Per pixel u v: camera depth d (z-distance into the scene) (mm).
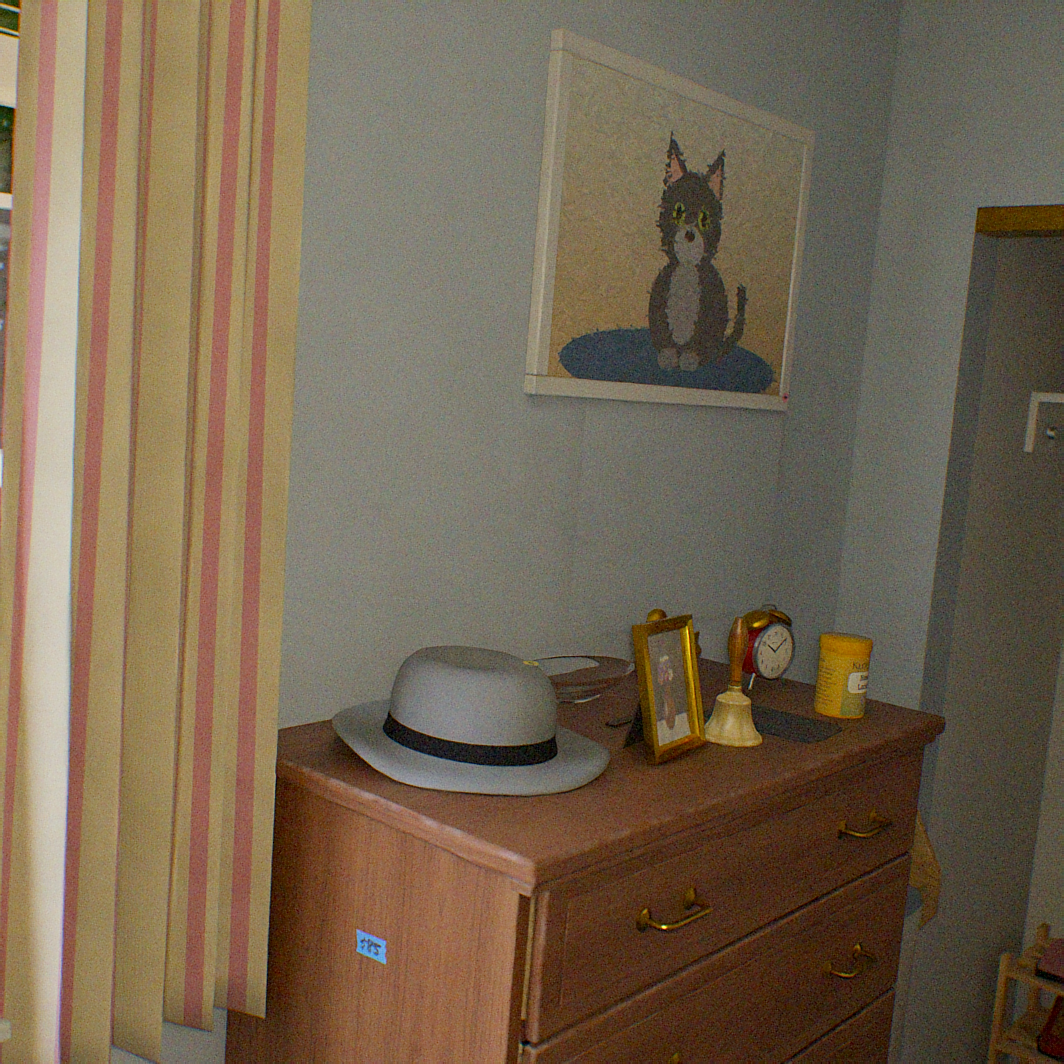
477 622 1775
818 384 2403
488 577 1779
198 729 1365
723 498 2208
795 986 1598
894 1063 2356
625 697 1791
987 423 2535
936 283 2417
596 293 1842
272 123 1329
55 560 1196
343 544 1570
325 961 1381
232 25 1272
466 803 1294
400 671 1453
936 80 2401
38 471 1188
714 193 2029
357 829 1336
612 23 1814
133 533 1289
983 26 2337
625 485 1989
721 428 2173
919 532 2459
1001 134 2323
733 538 2251
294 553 1514
